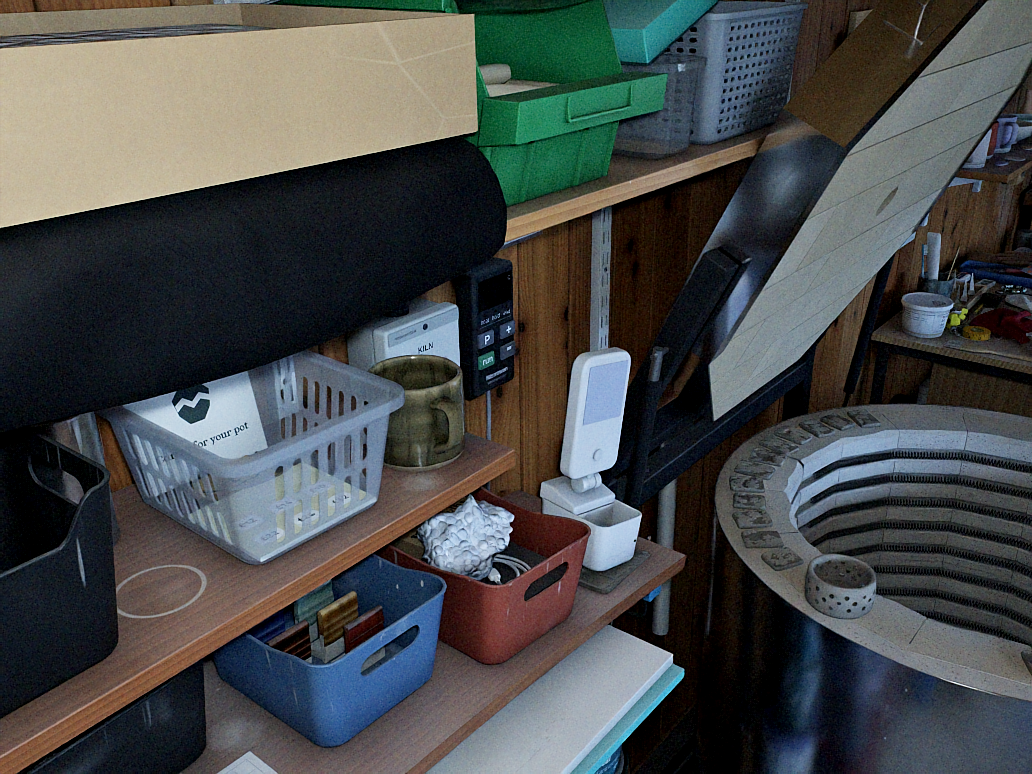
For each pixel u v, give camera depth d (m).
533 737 0.969
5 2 0.718
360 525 0.809
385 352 1.024
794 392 2.011
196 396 0.872
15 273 0.464
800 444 1.703
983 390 2.797
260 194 0.577
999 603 1.834
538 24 0.922
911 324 2.449
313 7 0.760
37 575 0.596
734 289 1.188
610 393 1.151
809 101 1.073
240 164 0.555
